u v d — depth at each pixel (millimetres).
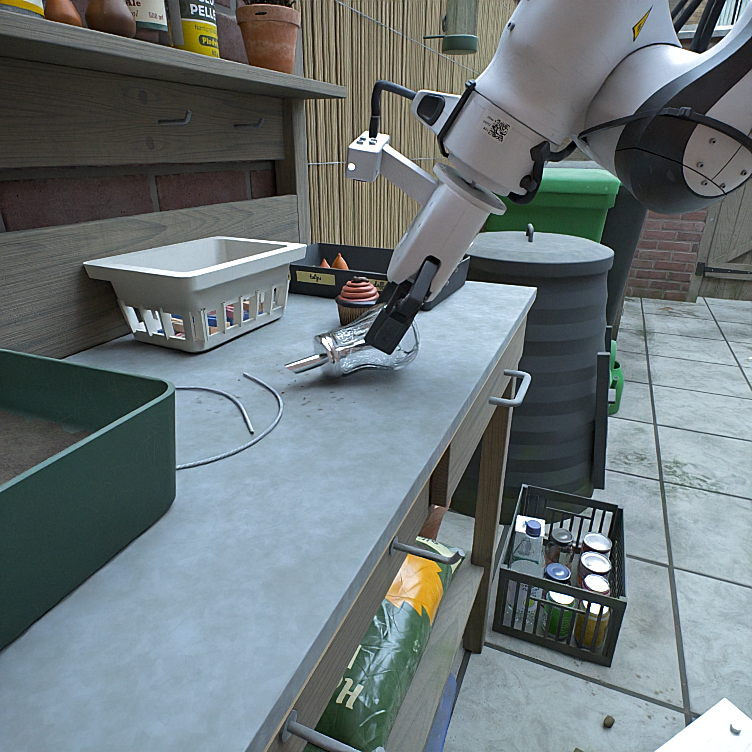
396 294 488
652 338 3319
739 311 3884
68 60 537
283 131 951
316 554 315
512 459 1598
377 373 568
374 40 1248
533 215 1984
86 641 259
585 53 377
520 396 671
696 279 4029
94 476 278
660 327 3523
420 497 492
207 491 372
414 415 479
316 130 1087
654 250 4071
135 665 247
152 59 547
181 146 738
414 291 452
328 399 508
